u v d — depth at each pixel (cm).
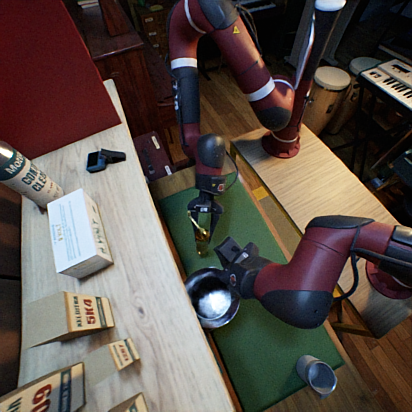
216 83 276.6
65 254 26.3
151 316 27.6
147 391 23.6
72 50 29.8
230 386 65.5
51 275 30.5
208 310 77.0
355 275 29.3
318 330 71.8
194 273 54.5
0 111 32.4
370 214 89.5
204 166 64.2
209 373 24.3
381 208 90.6
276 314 33.0
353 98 175.6
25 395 17.4
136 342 26.2
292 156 104.5
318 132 200.0
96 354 19.8
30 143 38.8
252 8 223.4
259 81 60.2
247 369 67.5
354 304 73.5
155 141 134.9
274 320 74.4
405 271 25.1
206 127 237.0
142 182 37.4
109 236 33.1
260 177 100.5
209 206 63.8
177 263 85.8
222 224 92.3
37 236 33.5
